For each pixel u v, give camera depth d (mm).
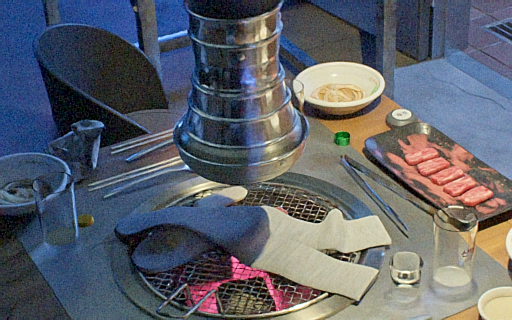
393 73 3217
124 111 2809
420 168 1889
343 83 2160
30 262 1743
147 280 1683
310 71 2149
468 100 3617
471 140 3409
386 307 1615
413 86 3712
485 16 4139
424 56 3846
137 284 1672
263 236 1719
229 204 1840
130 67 2769
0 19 4297
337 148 1987
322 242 1712
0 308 1652
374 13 3959
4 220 1843
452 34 3862
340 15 4137
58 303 1655
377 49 3190
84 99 2364
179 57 3966
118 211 1850
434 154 1925
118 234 1772
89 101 2362
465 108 3574
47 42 2564
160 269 1696
